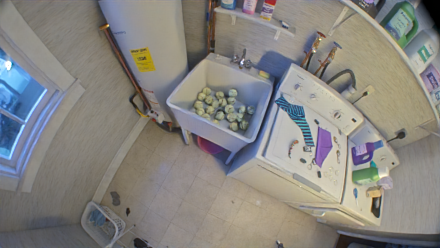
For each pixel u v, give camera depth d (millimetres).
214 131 838
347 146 686
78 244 774
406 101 266
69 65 506
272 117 710
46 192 611
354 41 345
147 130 1672
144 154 1570
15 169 353
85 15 389
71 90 585
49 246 485
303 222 1311
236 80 990
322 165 610
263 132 713
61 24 301
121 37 513
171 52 709
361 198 543
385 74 314
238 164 1053
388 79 314
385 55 243
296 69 630
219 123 1054
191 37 955
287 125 682
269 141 654
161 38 584
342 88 639
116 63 851
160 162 1544
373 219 478
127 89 1129
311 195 692
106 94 928
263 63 895
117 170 1496
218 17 699
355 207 528
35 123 457
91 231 1036
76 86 624
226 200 1421
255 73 896
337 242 1161
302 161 603
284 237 1264
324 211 758
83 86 688
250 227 1321
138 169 1510
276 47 718
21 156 383
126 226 1286
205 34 879
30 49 219
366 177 473
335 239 1183
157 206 1383
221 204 1407
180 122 1006
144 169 1512
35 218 494
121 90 1065
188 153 1584
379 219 467
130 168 1511
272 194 1206
